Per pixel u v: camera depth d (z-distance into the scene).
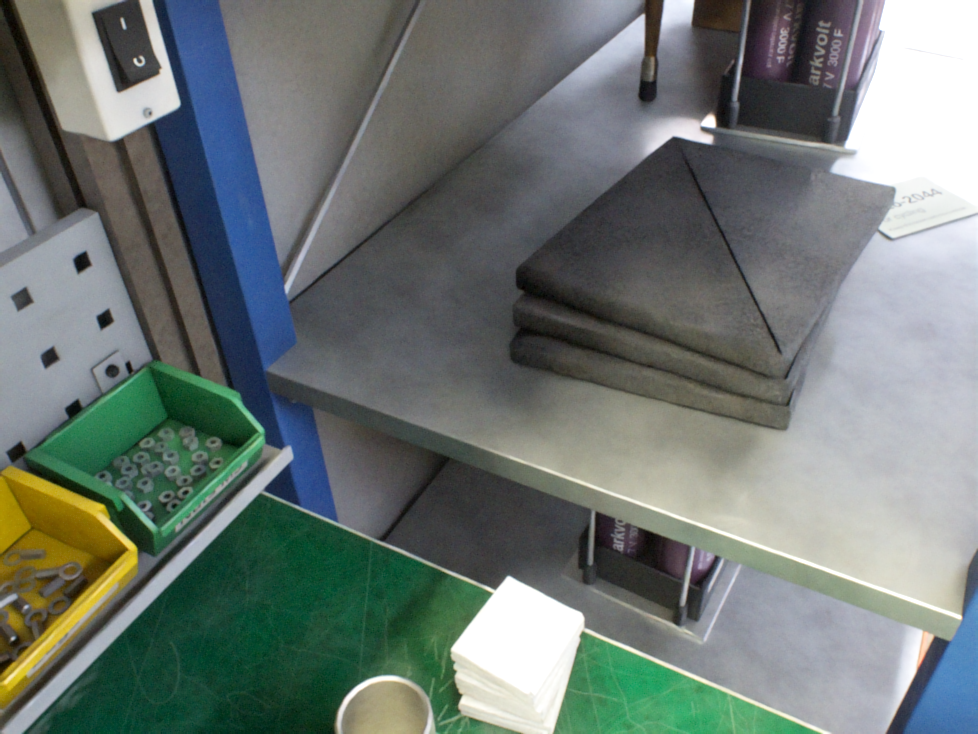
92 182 0.452
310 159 0.683
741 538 0.493
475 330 0.655
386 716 0.461
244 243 0.570
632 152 0.880
